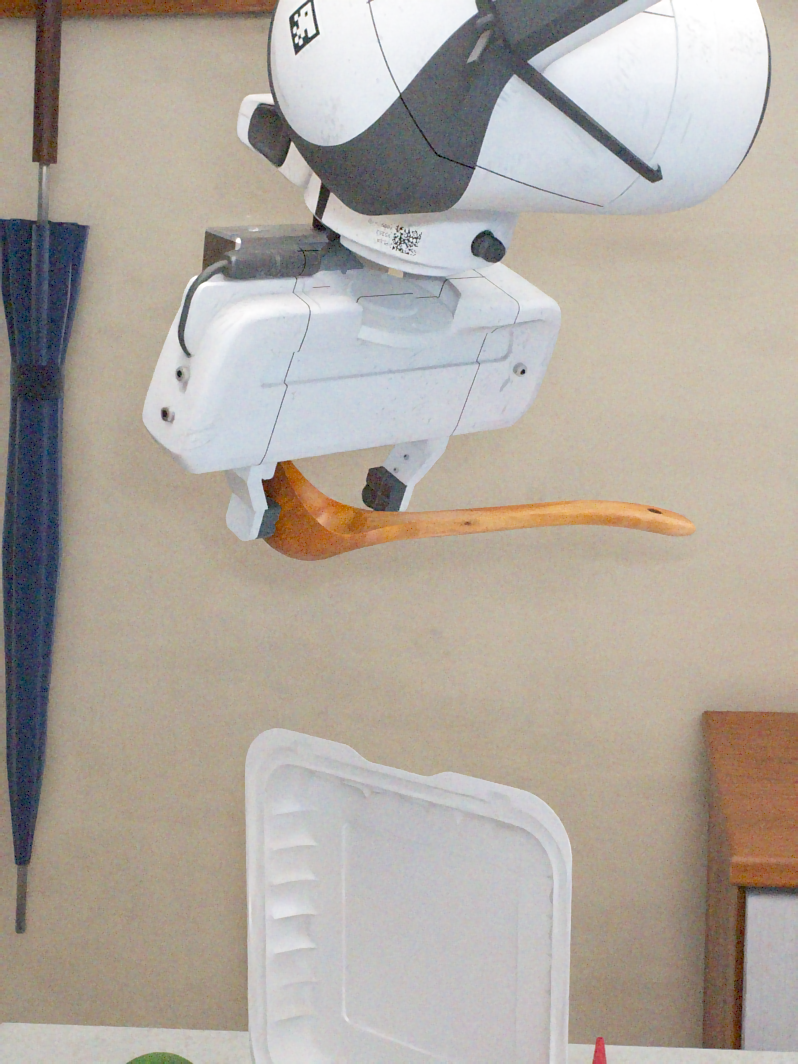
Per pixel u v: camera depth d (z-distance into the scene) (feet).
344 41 1.722
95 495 5.177
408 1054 3.067
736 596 5.019
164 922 5.448
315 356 2.312
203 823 5.361
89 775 5.371
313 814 3.126
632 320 4.886
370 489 2.658
